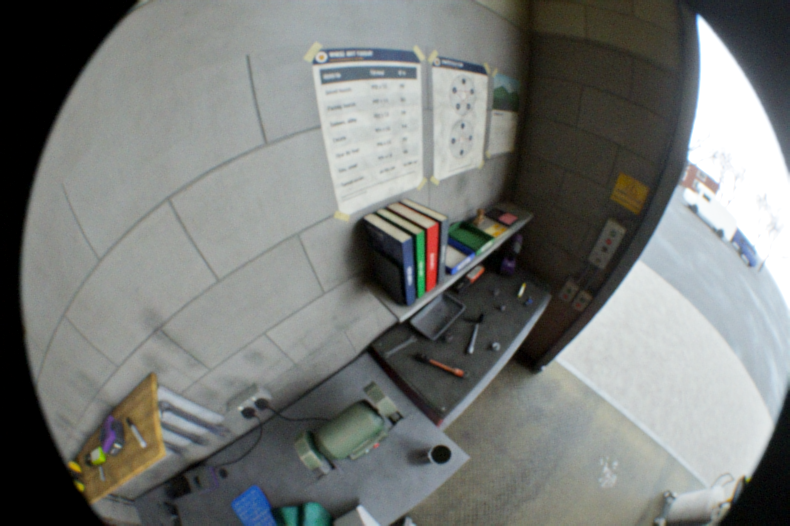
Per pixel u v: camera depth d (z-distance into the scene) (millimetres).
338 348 850
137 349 248
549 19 374
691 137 230
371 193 574
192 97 161
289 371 712
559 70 552
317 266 583
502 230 923
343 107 380
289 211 444
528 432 1352
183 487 364
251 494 482
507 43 488
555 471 1075
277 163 363
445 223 569
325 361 835
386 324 1005
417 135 555
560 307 1306
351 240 619
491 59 511
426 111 520
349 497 552
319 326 710
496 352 909
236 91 216
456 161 725
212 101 195
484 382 862
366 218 580
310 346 728
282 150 355
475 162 799
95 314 130
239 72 194
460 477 1182
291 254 506
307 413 786
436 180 715
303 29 204
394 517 501
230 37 129
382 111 444
